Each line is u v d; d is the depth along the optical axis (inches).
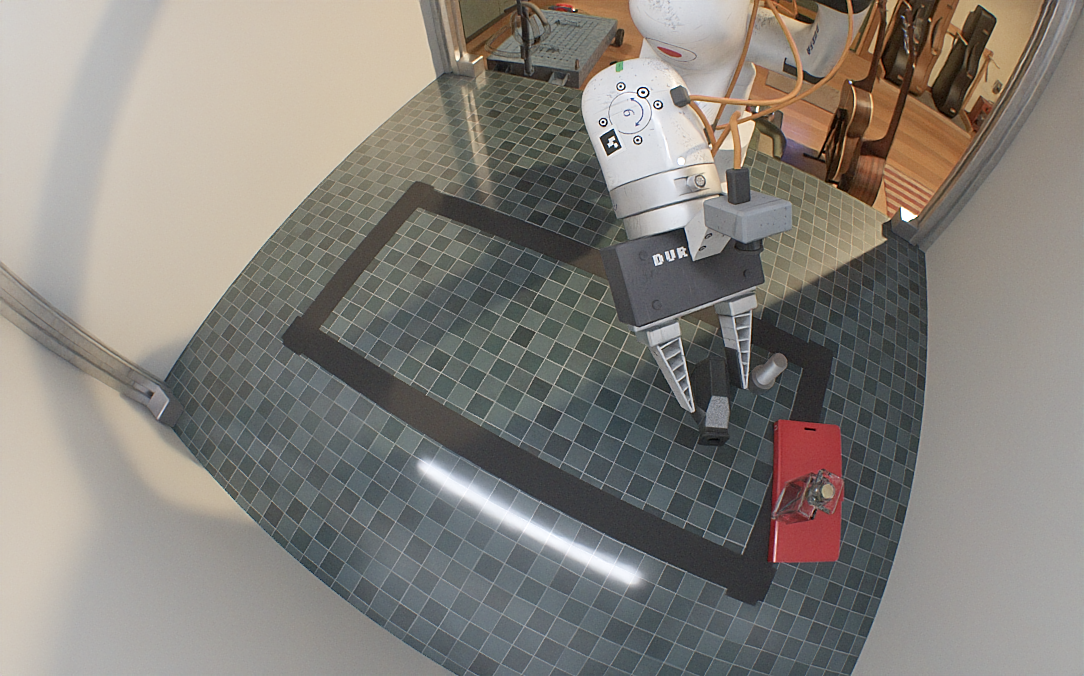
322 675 8.69
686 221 10.16
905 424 16.99
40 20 5.50
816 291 20.76
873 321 19.74
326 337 21.01
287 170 23.46
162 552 8.53
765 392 18.49
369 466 17.97
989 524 9.03
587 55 81.15
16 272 9.55
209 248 20.57
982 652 5.93
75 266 12.80
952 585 9.43
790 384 18.56
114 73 10.63
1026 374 9.67
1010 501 8.37
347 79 23.93
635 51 94.73
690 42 8.96
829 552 14.33
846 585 14.03
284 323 21.57
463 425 18.66
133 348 17.65
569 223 23.39
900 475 15.89
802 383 18.52
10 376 7.12
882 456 16.46
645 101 9.47
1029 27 43.89
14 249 9.14
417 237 23.56
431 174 25.88
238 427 18.96
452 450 18.18
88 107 10.25
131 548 7.37
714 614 14.37
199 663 5.69
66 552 4.87
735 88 18.89
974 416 12.58
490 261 22.50
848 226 22.79
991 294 13.41
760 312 20.37
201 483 15.79
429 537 16.53
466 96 29.83
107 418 12.57
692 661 13.54
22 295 9.49
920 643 9.25
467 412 18.93
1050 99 7.81
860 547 14.71
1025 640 4.37
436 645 14.44
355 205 25.15
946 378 15.86
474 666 14.01
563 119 27.77
